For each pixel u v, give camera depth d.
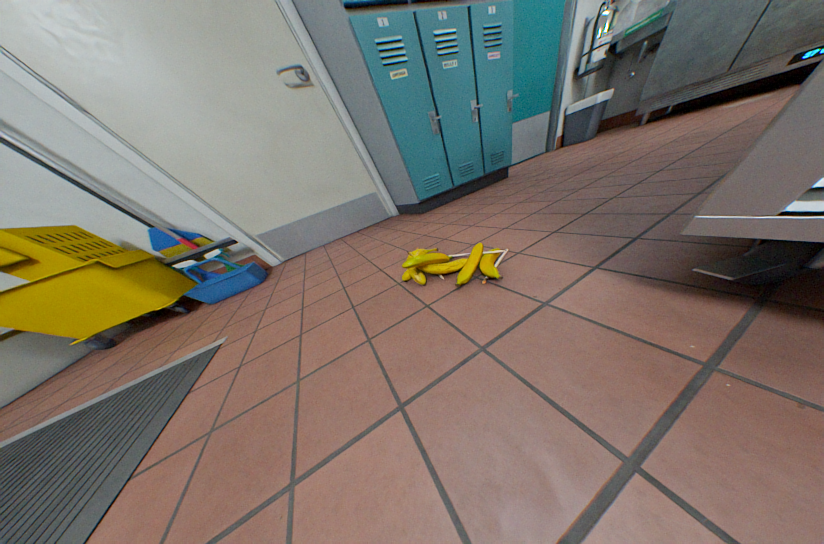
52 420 0.433
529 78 1.455
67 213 0.768
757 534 0.104
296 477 0.194
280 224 1.145
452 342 0.279
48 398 0.552
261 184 1.007
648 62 1.607
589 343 0.218
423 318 0.344
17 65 0.581
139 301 0.759
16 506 0.265
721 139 0.672
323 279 0.705
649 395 0.165
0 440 0.435
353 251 0.928
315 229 1.256
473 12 0.764
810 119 0.103
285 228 1.168
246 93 0.825
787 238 0.133
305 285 0.710
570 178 0.846
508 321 0.280
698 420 0.145
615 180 0.648
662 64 1.272
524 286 0.334
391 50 0.707
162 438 0.293
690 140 0.777
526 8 1.196
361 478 0.178
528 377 0.207
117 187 0.792
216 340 0.537
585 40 1.422
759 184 0.127
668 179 0.526
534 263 0.383
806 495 0.109
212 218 0.977
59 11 0.574
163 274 0.885
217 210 0.978
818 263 0.177
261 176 0.990
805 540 0.100
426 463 0.172
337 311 0.465
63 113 0.653
